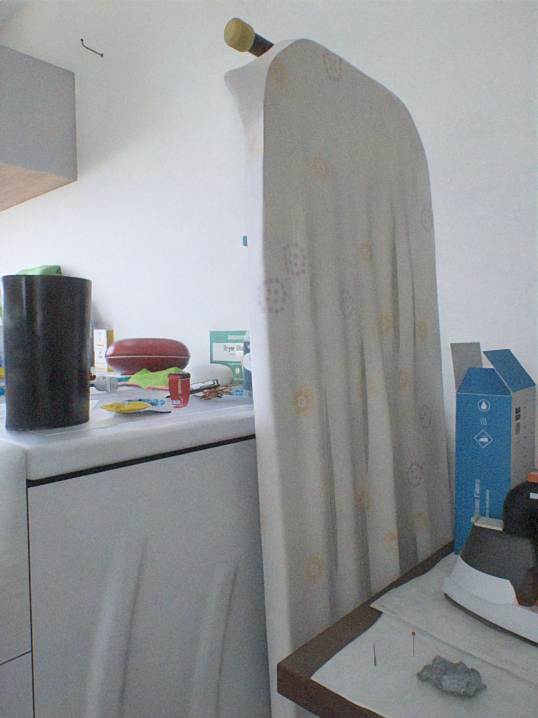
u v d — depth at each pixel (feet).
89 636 1.752
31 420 1.859
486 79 3.201
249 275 2.184
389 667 1.631
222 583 2.177
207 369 3.061
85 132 6.303
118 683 1.818
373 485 2.600
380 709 1.450
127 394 2.994
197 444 2.081
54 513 1.654
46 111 6.165
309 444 2.237
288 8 4.190
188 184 5.086
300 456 2.205
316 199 2.348
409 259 2.900
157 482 1.941
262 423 2.128
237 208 4.657
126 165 5.764
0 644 1.539
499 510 2.309
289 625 2.074
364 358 2.602
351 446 2.448
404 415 2.865
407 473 2.866
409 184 2.995
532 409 2.543
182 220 5.167
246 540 2.295
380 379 2.608
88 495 1.738
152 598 1.936
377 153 2.752
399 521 2.781
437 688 1.537
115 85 5.844
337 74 2.493
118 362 3.782
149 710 1.937
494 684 1.549
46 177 6.331
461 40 3.292
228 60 4.658
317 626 2.239
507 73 3.120
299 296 2.228
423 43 3.458
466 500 2.397
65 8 6.499
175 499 2.004
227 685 2.229
